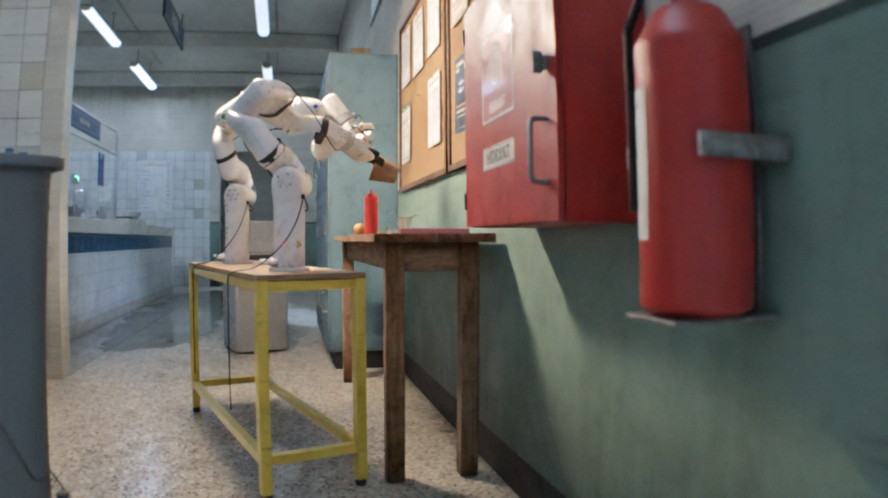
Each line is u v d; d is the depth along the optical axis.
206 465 1.895
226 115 1.919
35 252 1.059
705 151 0.707
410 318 3.198
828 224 0.677
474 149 1.495
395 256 1.811
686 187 0.736
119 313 5.520
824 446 0.663
